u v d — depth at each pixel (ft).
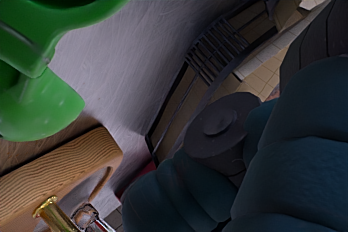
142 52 1.527
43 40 0.684
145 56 1.570
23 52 0.689
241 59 1.688
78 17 0.678
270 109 0.291
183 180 0.306
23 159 1.484
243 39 1.735
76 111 0.828
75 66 1.274
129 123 1.983
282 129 0.166
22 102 0.760
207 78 1.754
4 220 1.391
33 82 0.733
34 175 1.501
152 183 0.312
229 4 1.783
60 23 0.680
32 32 0.683
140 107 1.930
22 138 0.817
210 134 0.306
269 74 2.336
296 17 1.516
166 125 2.163
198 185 0.302
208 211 0.306
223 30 1.814
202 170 0.303
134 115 1.952
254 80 2.400
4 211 1.400
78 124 1.591
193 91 1.919
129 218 0.313
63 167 1.567
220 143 0.298
